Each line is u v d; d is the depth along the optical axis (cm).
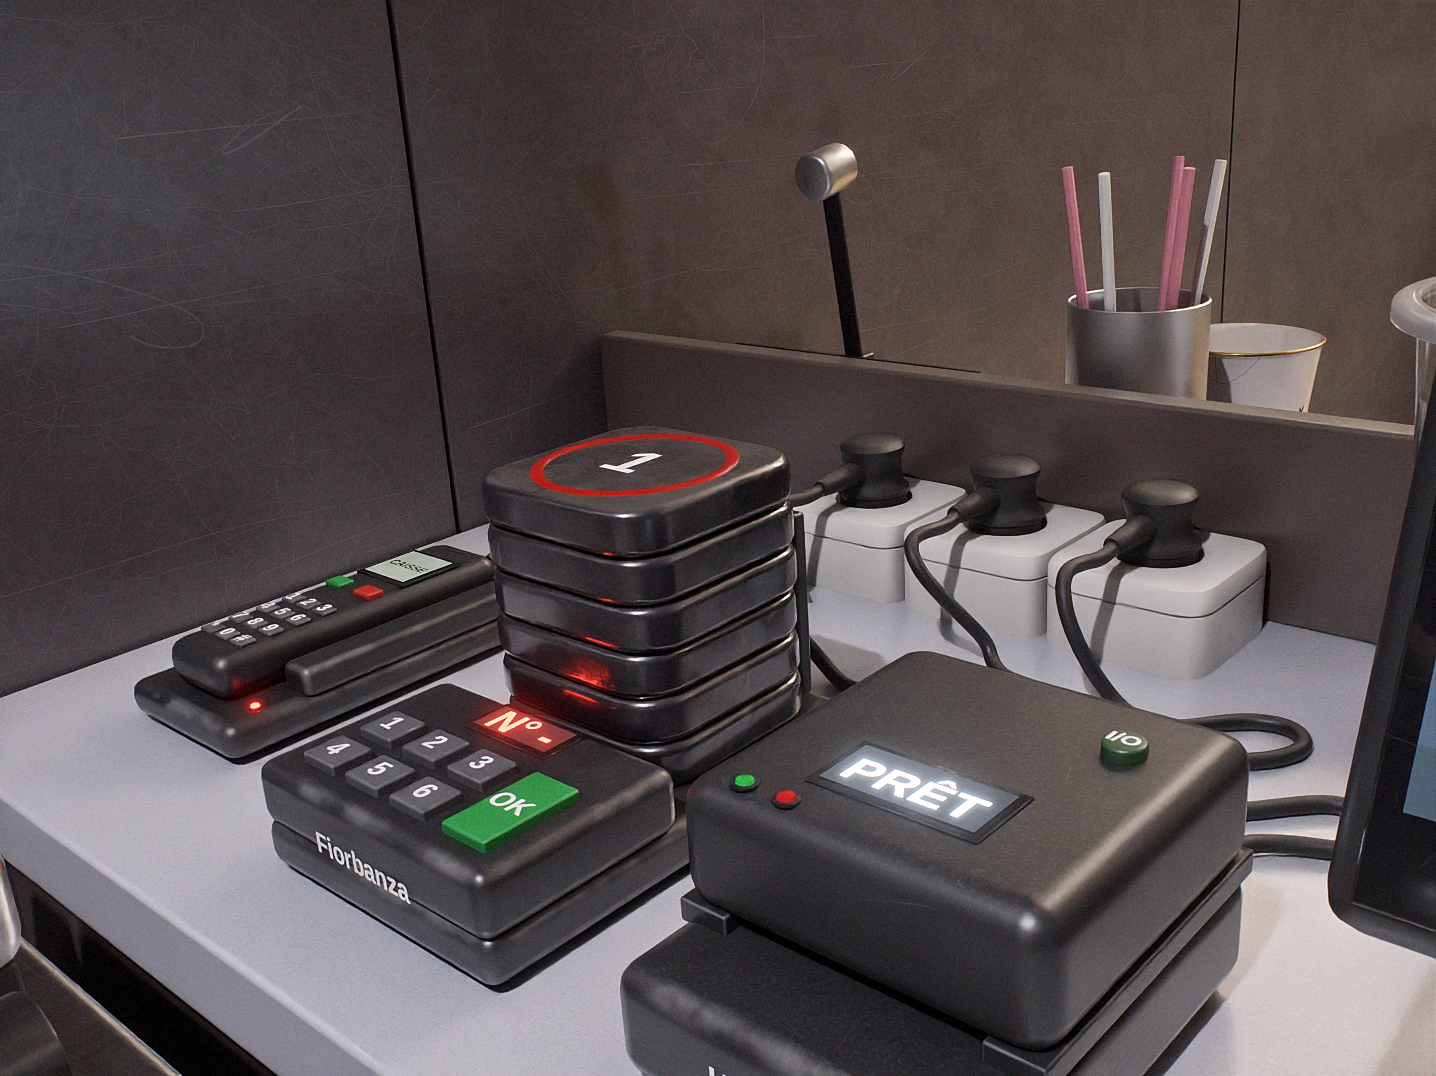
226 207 73.3
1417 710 29.5
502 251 87.1
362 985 45.4
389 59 78.8
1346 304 199.0
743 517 51.5
